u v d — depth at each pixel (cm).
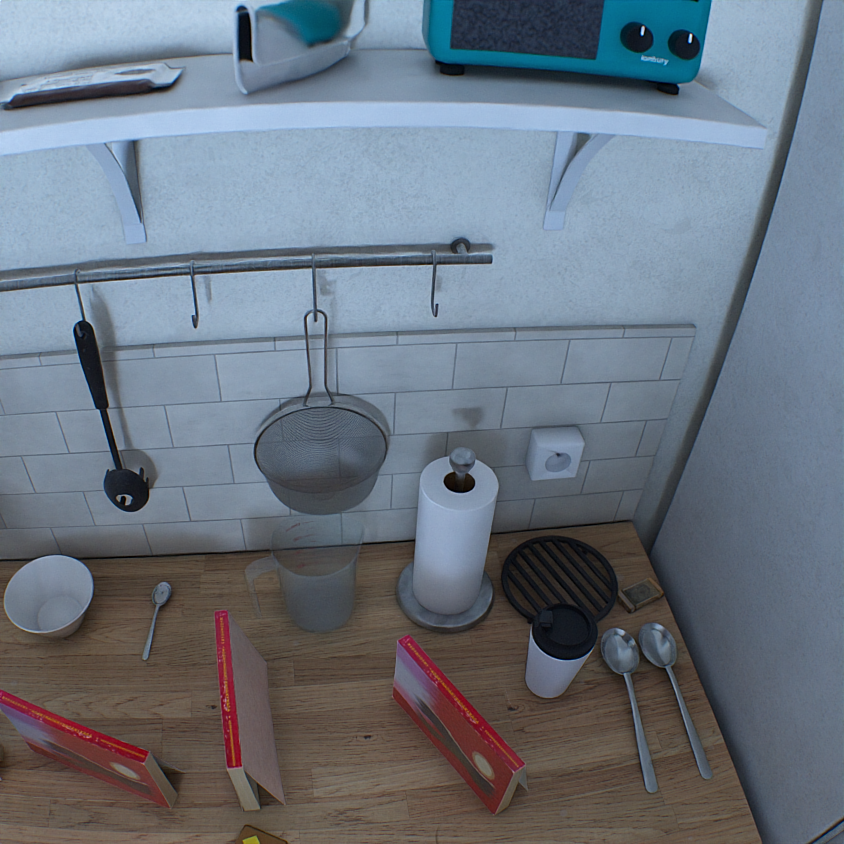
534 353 96.7
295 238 82.0
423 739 91.6
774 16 70.4
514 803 85.1
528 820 83.3
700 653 105.7
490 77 62.2
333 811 83.0
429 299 90.2
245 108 52.6
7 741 84.0
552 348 96.6
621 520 123.0
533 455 105.2
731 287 95.6
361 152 76.5
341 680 97.7
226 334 88.9
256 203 78.4
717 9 69.6
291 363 91.9
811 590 78.5
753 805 87.7
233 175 75.8
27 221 74.2
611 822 83.0
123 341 86.9
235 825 80.2
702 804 84.5
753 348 89.4
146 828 78.2
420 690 87.5
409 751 90.1
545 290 91.8
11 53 61.5
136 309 84.4
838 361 72.5
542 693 96.1
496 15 56.9
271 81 55.5
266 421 94.5
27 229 74.8
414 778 87.2
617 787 86.8
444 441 104.6
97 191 73.8
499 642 103.9
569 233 86.9
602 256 89.7
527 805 84.9
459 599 103.5
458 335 93.0
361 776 87.0
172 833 78.2
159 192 75.4
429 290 89.4
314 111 53.8
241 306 86.7
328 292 87.4
